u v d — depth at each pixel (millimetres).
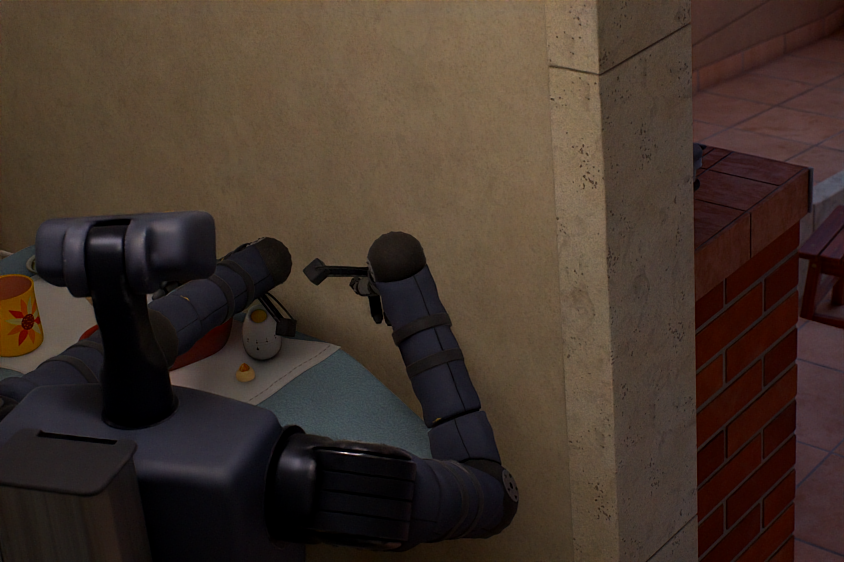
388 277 2085
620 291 2202
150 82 2624
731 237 2744
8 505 1579
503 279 2297
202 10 2476
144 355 1692
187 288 2265
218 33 2474
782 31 6577
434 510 1773
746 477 3020
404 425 2327
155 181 2718
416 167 2319
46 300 2754
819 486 3627
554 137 2133
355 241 2462
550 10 2055
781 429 3083
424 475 1767
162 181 2706
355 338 2551
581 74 2065
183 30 2522
